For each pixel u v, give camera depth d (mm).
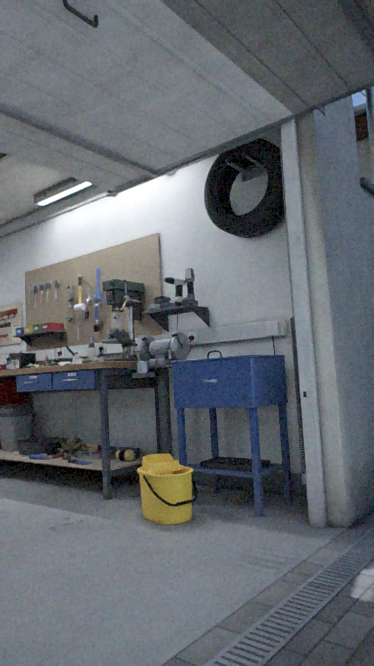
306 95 2369
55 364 3593
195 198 3614
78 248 4441
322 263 2499
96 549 2248
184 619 1553
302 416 2476
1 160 3648
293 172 2566
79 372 3371
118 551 2206
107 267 4149
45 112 2398
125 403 3979
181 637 1446
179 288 3517
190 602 1669
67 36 1882
